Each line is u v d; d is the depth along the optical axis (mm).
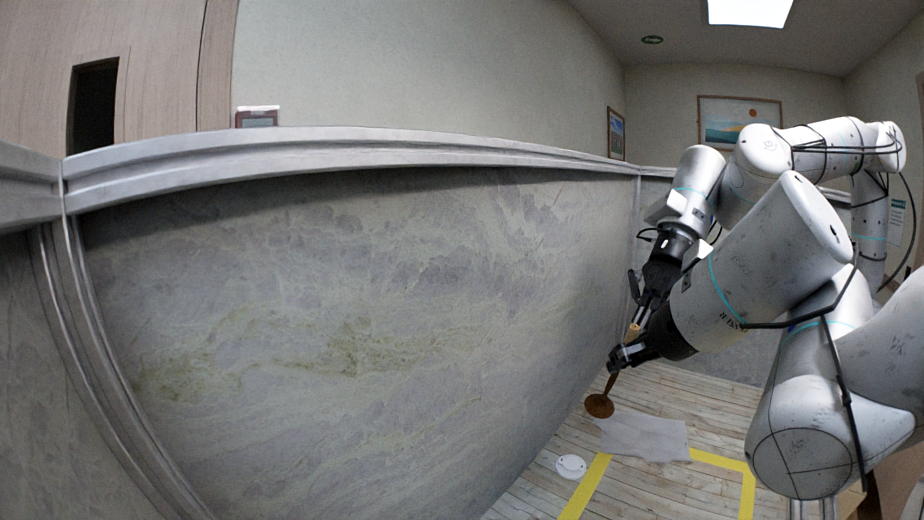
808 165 281
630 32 1771
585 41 1727
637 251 997
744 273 203
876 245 274
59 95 175
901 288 60
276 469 205
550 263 527
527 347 514
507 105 1175
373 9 660
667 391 849
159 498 104
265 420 198
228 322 174
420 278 306
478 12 953
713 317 241
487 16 993
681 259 437
